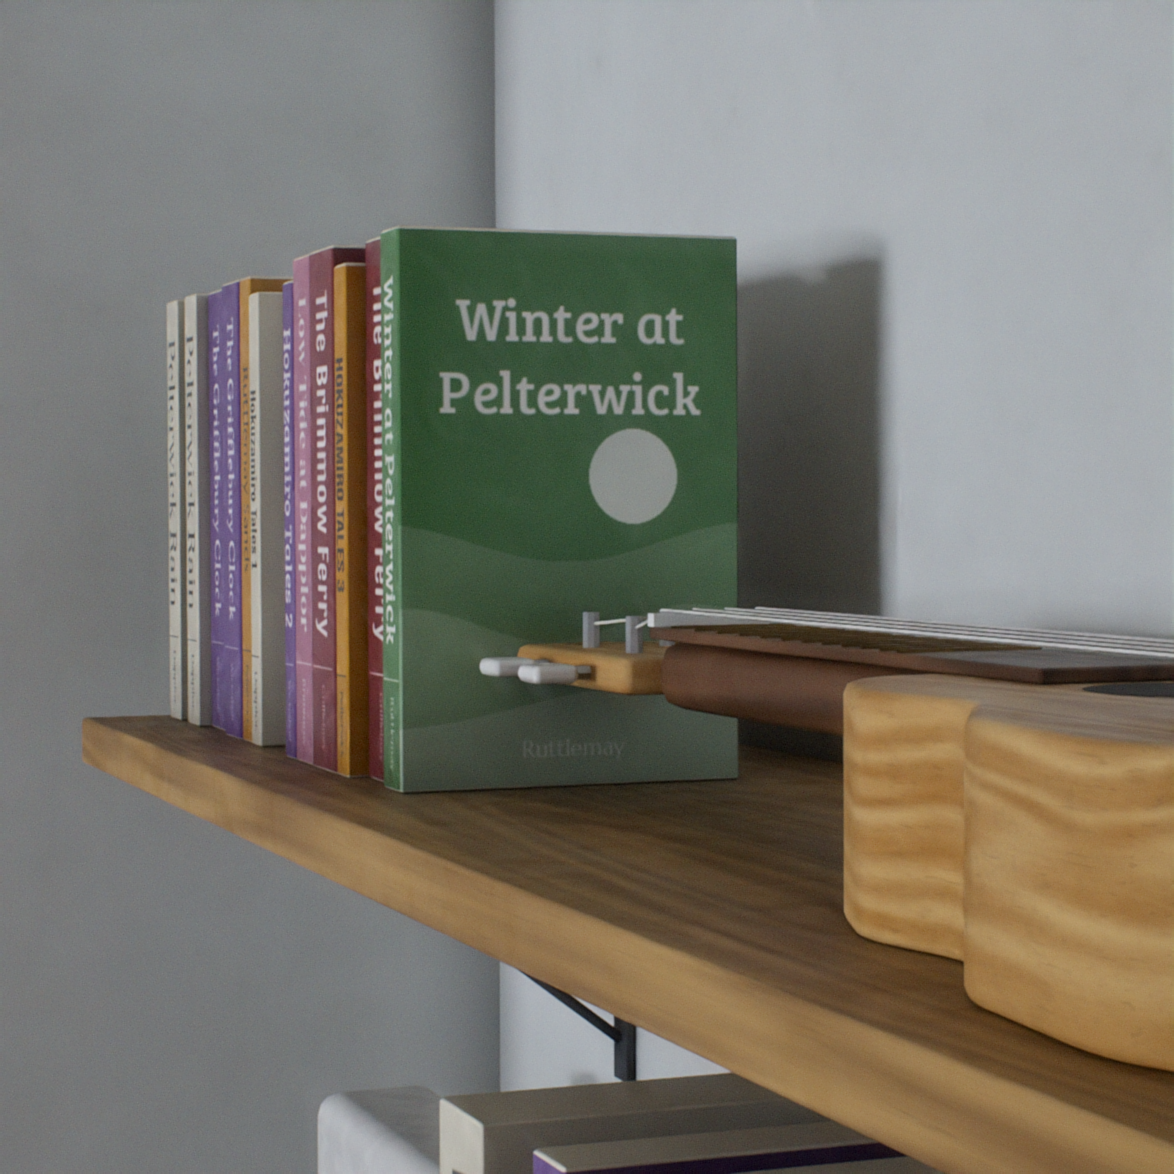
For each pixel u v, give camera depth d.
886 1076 0.519
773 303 1.126
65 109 1.375
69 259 1.378
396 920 1.447
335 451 1.019
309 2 1.418
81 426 1.382
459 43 1.447
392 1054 1.448
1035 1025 0.517
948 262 0.984
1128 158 0.871
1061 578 0.913
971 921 0.545
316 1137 1.434
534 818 0.880
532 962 0.707
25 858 1.377
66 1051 1.387
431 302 0.955
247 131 1.408
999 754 0.530
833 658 0.743
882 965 0.596
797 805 0.915
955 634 0.709
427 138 1.442
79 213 1.379
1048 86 0.917
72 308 1.379
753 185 1.143
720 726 0.998
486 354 0.963
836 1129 0.791
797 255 1.104
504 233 0.964
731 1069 0.588
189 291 1.400
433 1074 1.456
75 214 1.378
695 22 1.199
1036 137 0.925
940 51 0.988
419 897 0.800
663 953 0.623
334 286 1.017
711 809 0.904
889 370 1.029
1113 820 0.488
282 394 1.144
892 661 0.709
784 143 1.114
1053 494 0.918
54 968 1.384
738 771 1.002
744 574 1.158
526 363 0.968
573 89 1.343
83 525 1.383
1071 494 0.907
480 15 1.451
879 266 1.036
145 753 1.172
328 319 1.026
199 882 1.409
